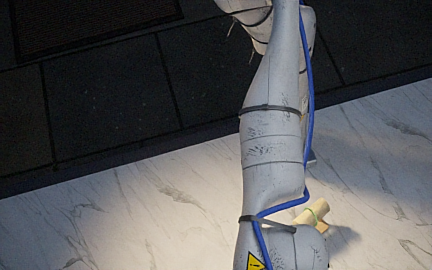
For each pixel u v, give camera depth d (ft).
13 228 4.649
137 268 4.456
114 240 4.577
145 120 8.223
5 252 4.546
